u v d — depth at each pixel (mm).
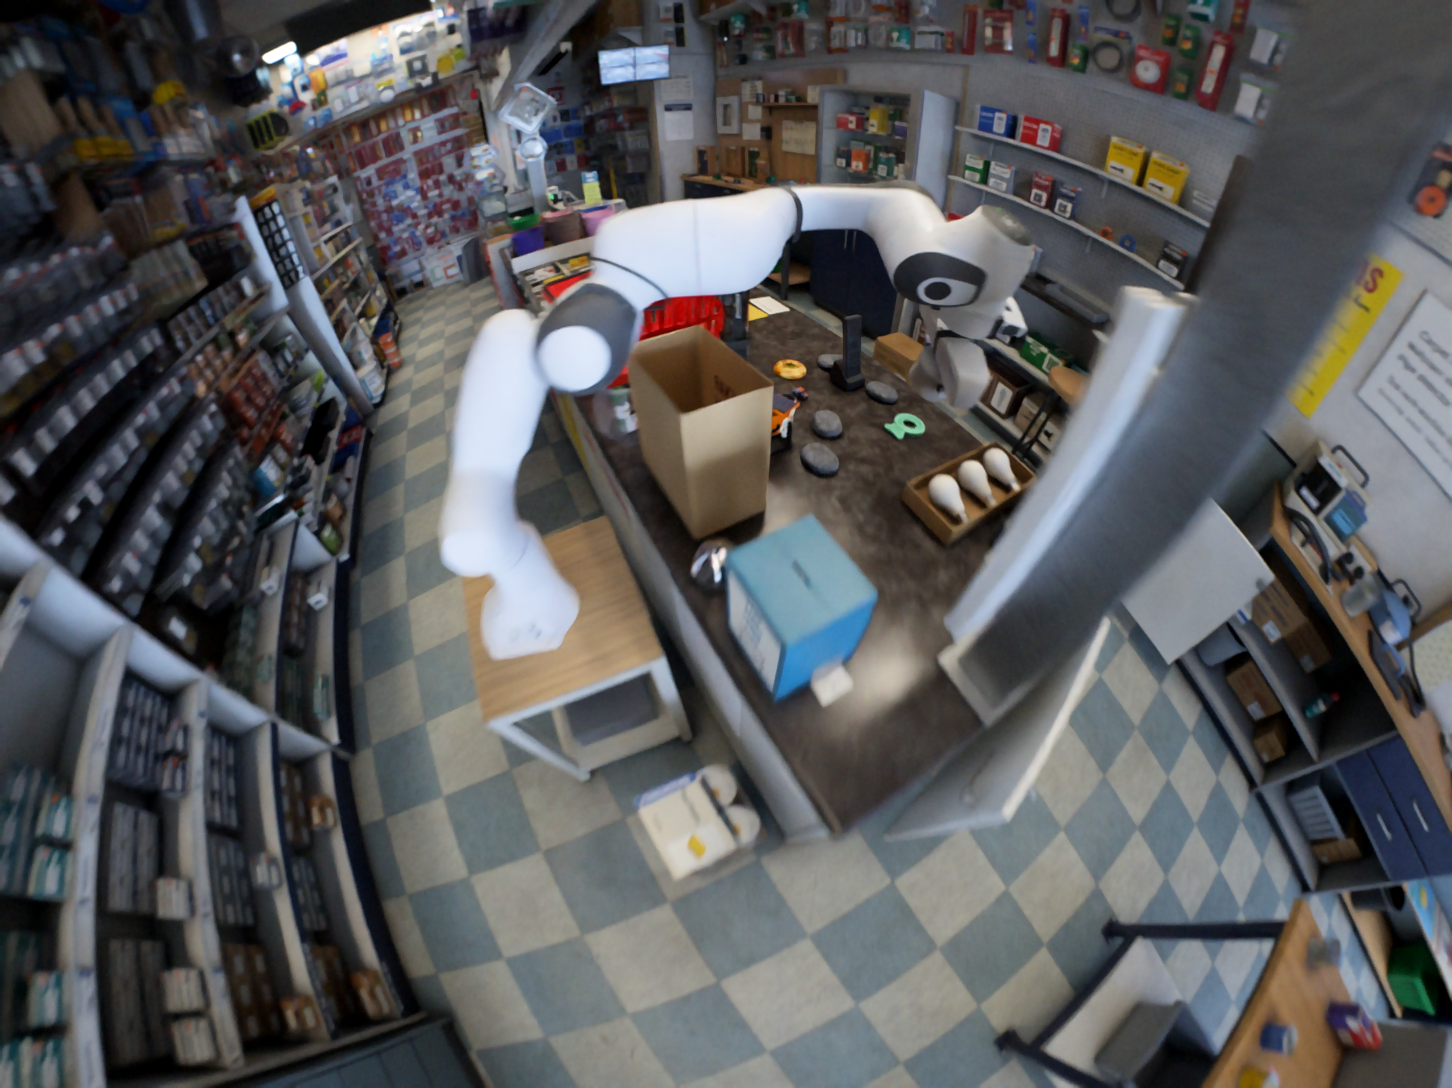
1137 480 265
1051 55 753
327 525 1670
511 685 803
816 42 1642
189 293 722
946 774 1064
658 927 1026
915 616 657
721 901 1076
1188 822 935
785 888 1094
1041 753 589
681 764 1337
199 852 389
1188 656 1288
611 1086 668
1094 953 761
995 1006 746
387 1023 576
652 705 1204
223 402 1107
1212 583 999
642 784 1298
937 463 855
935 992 824
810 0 1447
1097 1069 402
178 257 603
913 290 413
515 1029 762
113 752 304
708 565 671
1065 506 306
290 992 413
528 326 438
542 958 936
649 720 1258
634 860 1153
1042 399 1998
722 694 988
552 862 1135
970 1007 765
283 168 1258
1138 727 1231
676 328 987
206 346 858
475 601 916
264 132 946
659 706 1303
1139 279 1201
